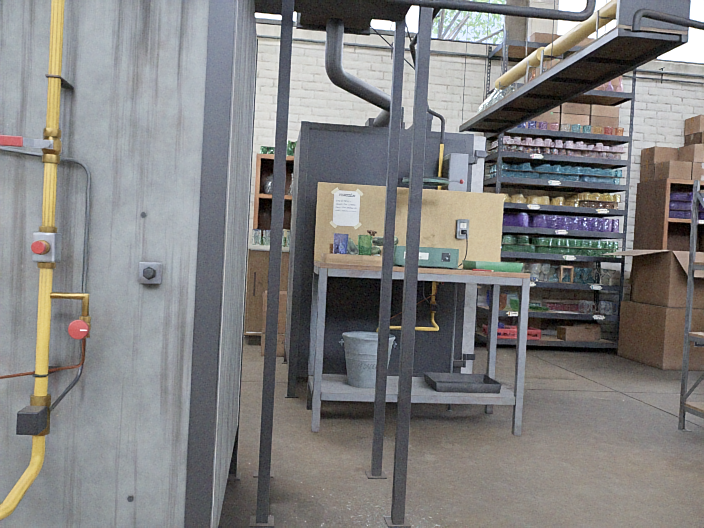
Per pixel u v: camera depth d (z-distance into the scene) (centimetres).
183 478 132.7
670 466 314.2
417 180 227.4
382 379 276.5
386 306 275.9
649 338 627.3
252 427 343.0
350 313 419.5
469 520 237.3
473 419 384.5
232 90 134.7
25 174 127.6
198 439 132.4
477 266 352.8
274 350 222.9
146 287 130.9
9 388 128.2
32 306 128.4
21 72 127.0
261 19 693.9
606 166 721.8
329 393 341.7
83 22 128.2
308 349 416.8
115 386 130.7
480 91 722.2
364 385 357.2
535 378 527.7
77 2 127.9
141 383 131.2
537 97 507.3
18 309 128.1
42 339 120.2
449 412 398.5
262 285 616.4
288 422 356.4
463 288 427.5
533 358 633.8
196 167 131.4
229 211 150.5
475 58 720.1
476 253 398.8
